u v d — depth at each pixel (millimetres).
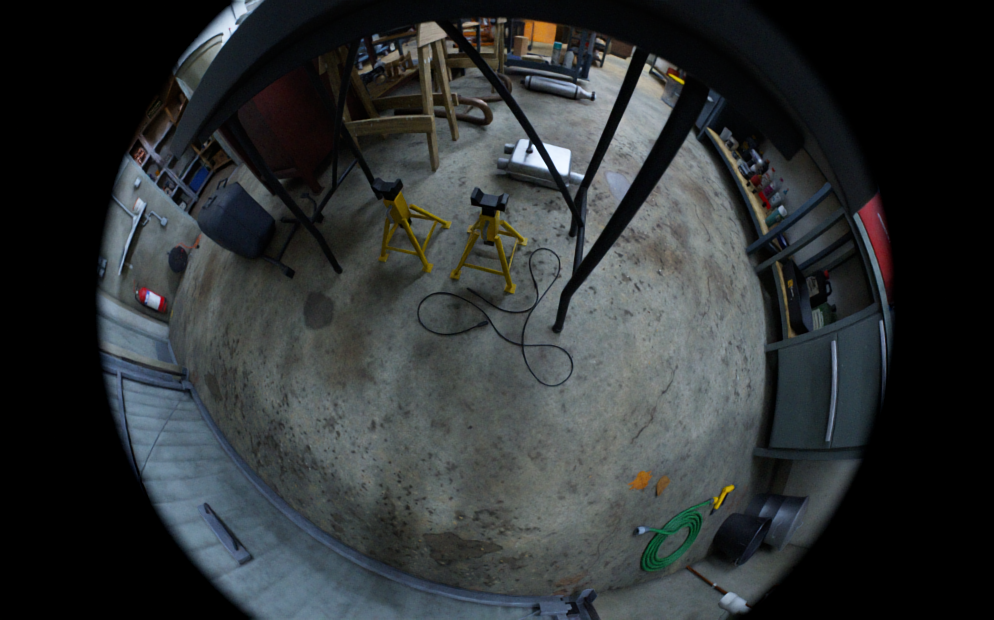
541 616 249
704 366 642
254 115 358
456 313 695
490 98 1085
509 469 556
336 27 52
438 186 855
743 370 626
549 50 1863
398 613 183
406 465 548
